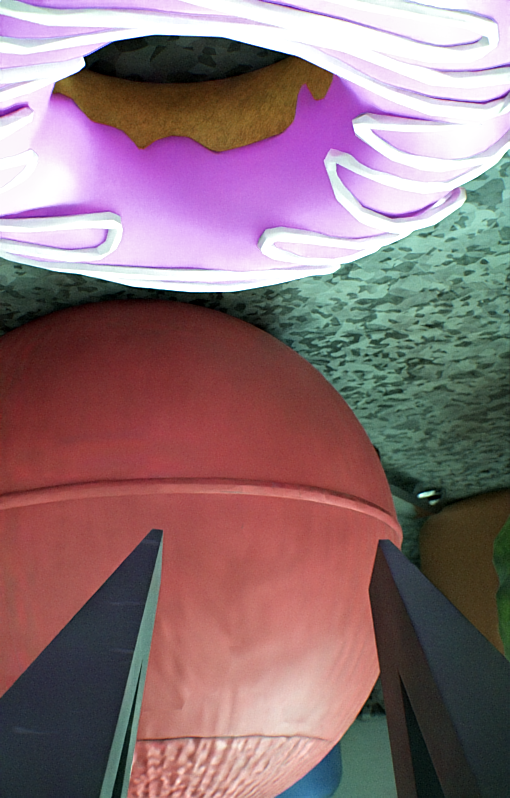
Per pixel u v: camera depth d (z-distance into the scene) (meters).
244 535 0.253
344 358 0.346
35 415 0.262
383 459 0.438
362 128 0.177
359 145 0.183
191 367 0.269
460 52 0.157
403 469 0.451
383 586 0.172
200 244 0.204
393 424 0.402
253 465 0.259
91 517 0.250
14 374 0.273
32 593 0.250
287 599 0.257
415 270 0.297
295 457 0.266
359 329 0.328
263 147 0.198
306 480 0.265
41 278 0.288
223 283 0.215
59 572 0.249
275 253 0.202
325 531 0.264
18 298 0.297
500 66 0.167
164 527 0.250
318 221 0.197
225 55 0.213
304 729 0.270
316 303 0.311
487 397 0.384
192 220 0.202
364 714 0.577
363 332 0.330
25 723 0.138
